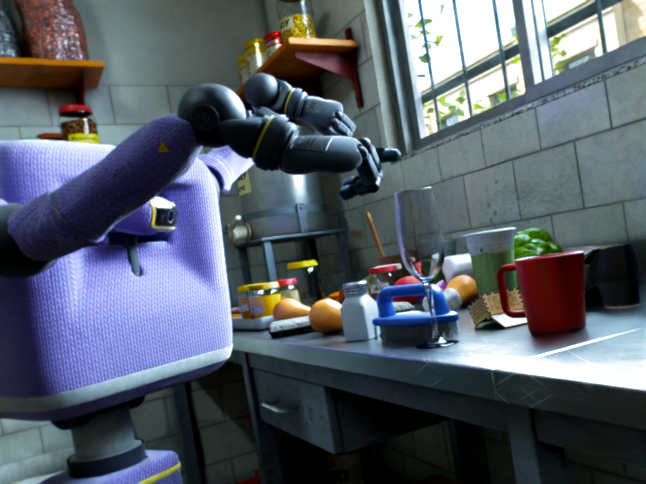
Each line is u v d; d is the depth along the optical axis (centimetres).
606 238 132.3
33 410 95.8
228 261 253.7
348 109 218.4
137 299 107.9
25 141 96.3
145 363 108.3
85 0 232.8
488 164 160.3
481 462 183.8
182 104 68.8
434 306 90.2
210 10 255.1
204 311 119.8
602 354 64.0
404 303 131.6
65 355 96.5
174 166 70.4
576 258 80.3
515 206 154.2
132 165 69.5
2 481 207.7
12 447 215.3
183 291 116.4
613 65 130.6
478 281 110.2
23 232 72.3
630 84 121.7
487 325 98.1
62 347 96.2
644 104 119.9
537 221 148.7
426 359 75.9
